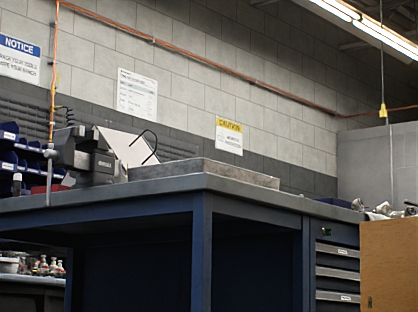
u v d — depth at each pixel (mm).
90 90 6378
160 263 3426
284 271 3091
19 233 3450
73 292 3626
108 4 6611
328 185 8749
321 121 8769
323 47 8942
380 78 9818
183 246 3372
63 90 6178
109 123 6474
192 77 7286
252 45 7990
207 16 7524
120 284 3531
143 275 3468
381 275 2508
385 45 7991
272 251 3133
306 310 2988
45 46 6091
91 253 3651
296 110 8441
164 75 7019
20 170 5546
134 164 3589
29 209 3043
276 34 8308
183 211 2675
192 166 2696
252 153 7823
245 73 7864
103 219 2865
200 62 7387
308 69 8681
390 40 7965
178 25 7215
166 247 3421
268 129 8050
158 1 7053
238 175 2808
